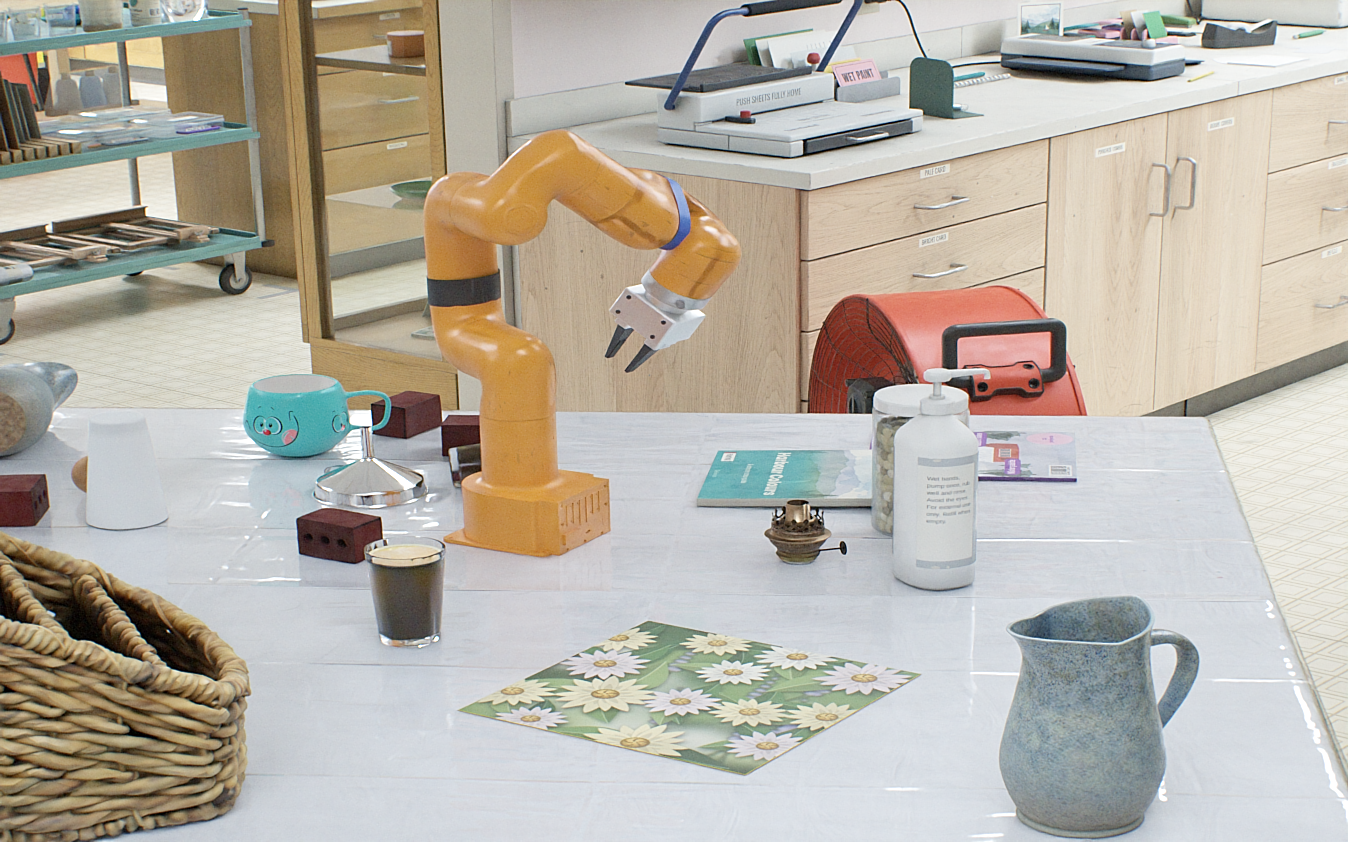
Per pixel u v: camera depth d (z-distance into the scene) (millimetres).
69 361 6500
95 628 2458
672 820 2274
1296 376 6163
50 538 3055
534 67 4938
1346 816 2266
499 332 2965
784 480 3197
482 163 4948
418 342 5338
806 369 4667
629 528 3067
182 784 2259
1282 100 5674
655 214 2946
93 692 2197
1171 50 5520
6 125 6583
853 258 4685
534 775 2372
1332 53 5888
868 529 3053
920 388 3018
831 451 3311
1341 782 2337
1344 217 6005
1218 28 5961
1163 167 5329
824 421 3503
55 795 2215
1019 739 2217
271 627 2756
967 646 2677
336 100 7157
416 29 7311
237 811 2303
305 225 5307
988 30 5944
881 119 4810
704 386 4809
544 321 5005
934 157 4772
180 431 3492
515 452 2970
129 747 2220
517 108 4907
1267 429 5785
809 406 4537
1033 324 3961
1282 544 5014
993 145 4900
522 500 2955
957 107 5131
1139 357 5482
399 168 7385
